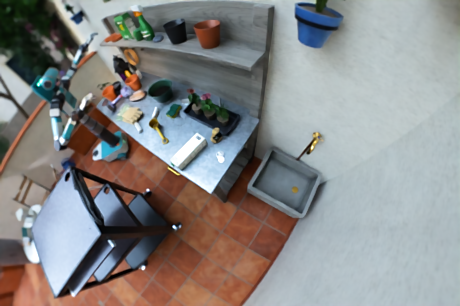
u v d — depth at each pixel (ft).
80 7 2.746
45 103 4.324
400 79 1.023
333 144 2.672
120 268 4.384
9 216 3.652
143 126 3.371
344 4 0.876
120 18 2.083
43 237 1.791
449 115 0.665
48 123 4.855
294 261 2.894
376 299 0.697
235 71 2.503
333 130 2.408
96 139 7.113
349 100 1.761
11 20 2.443
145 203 4.792
